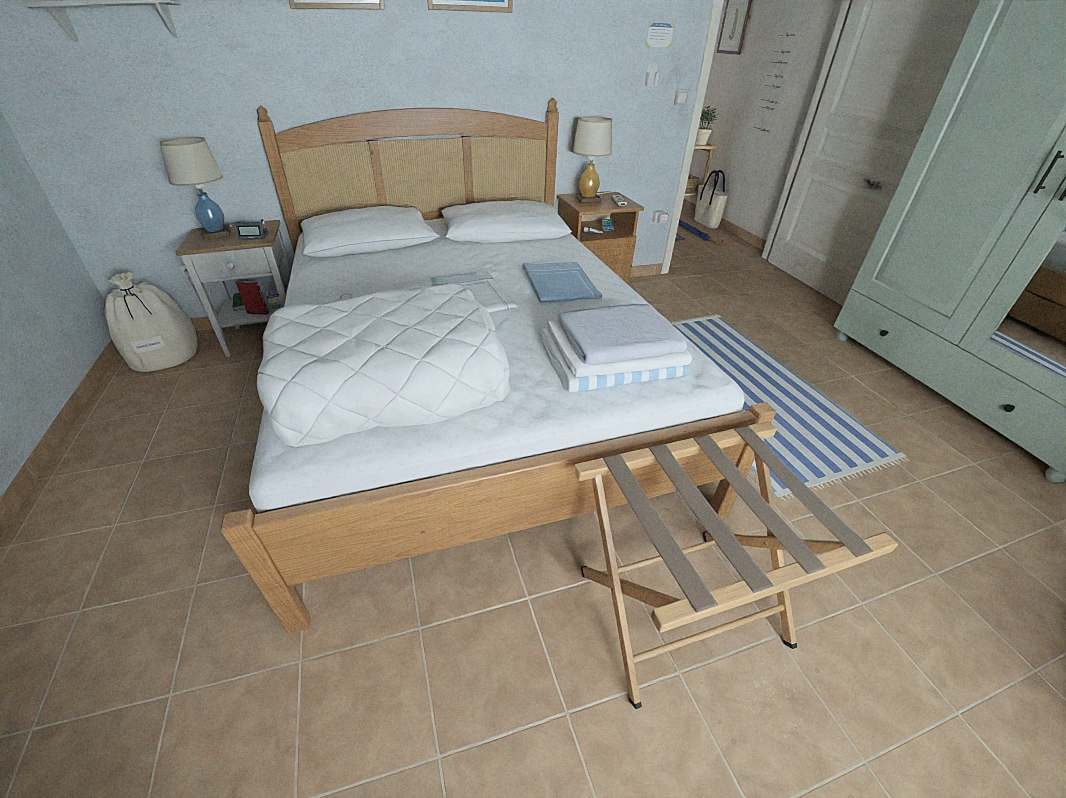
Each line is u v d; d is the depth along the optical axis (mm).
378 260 2112
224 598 1414
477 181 2599
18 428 1723
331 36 2062
